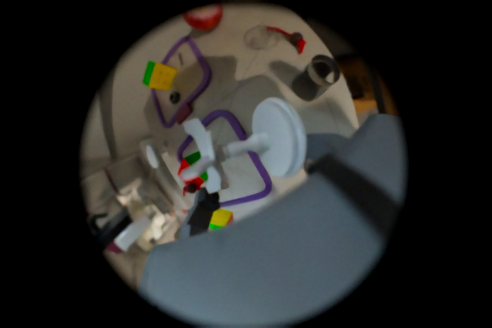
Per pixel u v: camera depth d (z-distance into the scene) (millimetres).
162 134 203
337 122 94
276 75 93
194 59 98
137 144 377
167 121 179
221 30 60
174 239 2669
